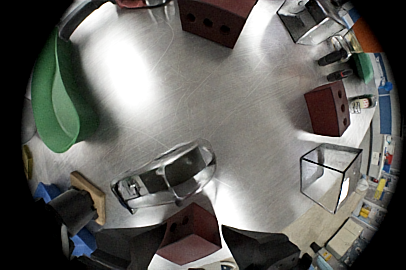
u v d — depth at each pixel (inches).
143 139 4.66
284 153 5.62
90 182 4.36
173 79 4.58
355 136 7.09
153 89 4.51
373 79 5.92
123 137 4.51
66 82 2.66
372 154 39.03
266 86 5.13
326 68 5.67
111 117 4.33
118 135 4.46
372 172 38.98
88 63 3.70
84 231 3.94
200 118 4.90
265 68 5.04
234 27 3.30
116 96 4.27
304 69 5.37
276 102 5.28
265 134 5.35
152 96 4.53
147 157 4.75
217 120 4.99
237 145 5.22
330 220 65.03
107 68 4.00
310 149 5.92
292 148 5.68
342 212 70.13
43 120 2.46
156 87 4.52
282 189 5.89
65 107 3.59
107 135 4.37
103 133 4.32
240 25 3.10
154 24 4.07
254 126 5.24
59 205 1.98
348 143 6.85
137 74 4.32
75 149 4.06
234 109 5.04
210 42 4.59
